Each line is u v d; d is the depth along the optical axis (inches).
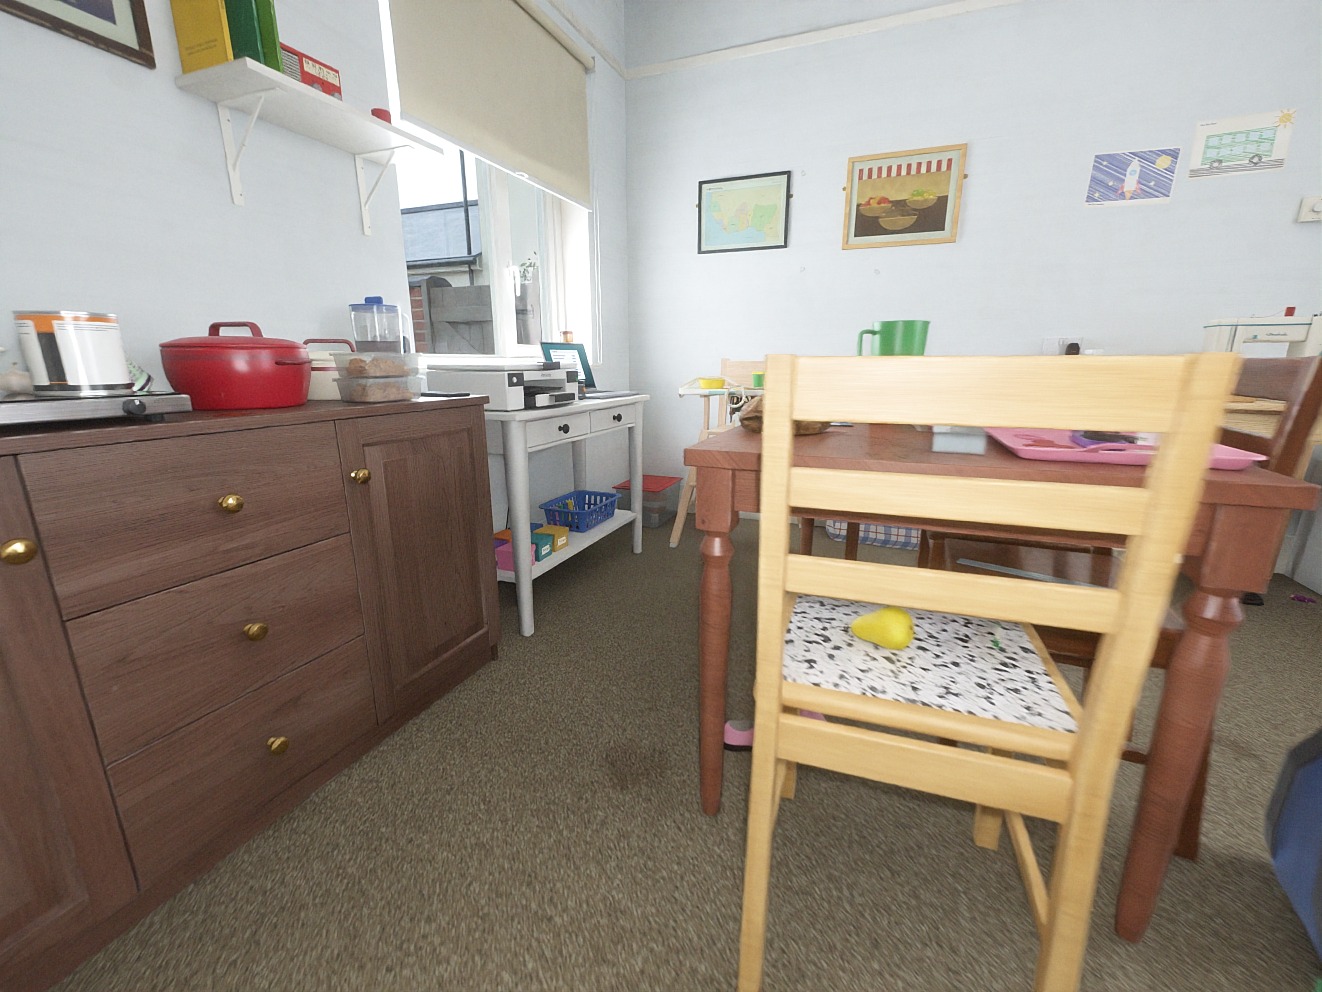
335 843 42.63
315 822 44.56
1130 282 95.35
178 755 36.77
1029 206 98.02
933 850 42.02
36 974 32.20
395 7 65.18
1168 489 20.41
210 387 41.77
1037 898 29.93
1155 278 94.04
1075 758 25.70
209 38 45.47
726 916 37.04
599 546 110.41
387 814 45.35
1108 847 42.28
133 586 33.70
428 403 53.18
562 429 76.32
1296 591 88.99
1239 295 90.72
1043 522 22.39
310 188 58.64
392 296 69.29
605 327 120.12
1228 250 89.99
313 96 48.97
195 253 49.70
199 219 49.75
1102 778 24.74
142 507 33.75
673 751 52.64
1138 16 87.68
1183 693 31.02
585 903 37.93
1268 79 84.13
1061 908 26.01
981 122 97.81
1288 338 79.34
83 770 32.32
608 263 118.76
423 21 68.96
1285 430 33.92
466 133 77.14
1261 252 88.65
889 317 109.95
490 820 44.76
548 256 110.02
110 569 32.61
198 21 45.49
